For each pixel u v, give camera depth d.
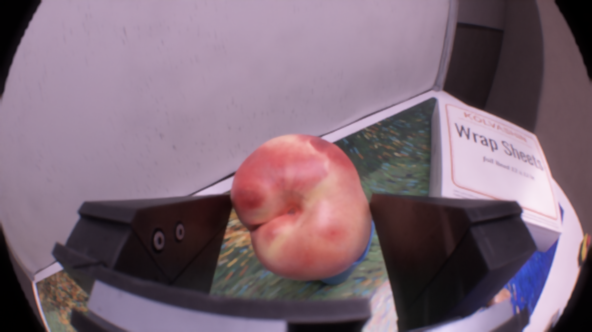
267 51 0.334
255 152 0.147
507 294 0.201
